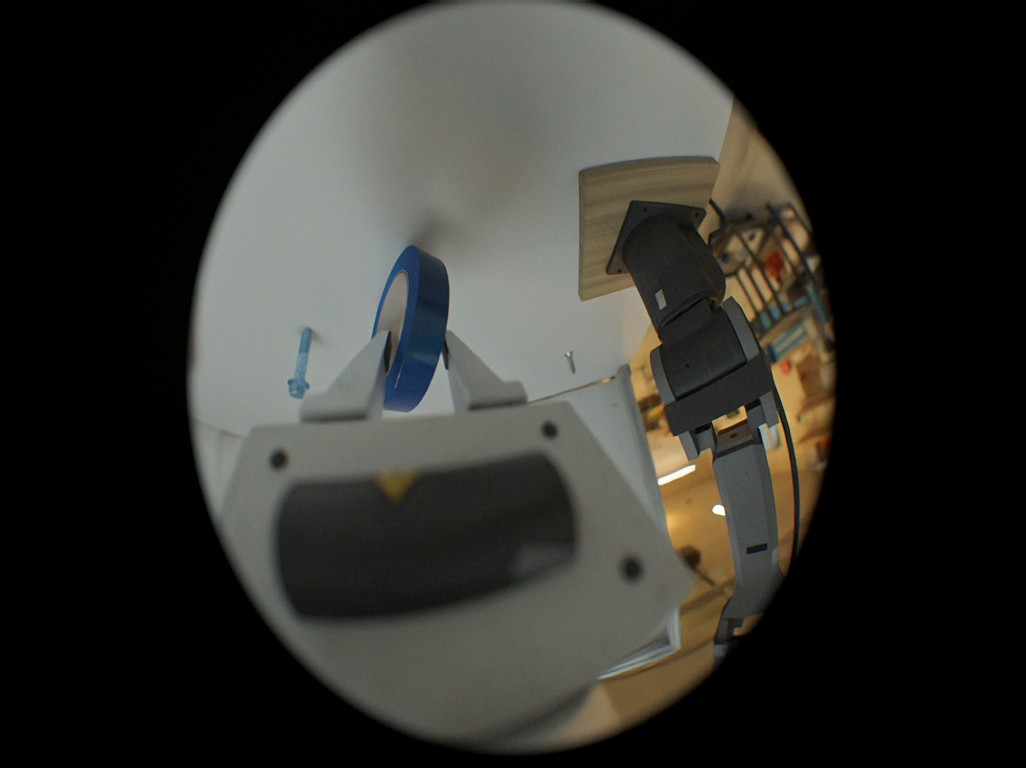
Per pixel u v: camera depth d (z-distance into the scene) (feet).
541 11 0.190
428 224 0.557
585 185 0.494
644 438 1.717
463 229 0.597
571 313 1.057
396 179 0.433
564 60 0.278
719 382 0.420
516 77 0.305
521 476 0.166
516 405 0.333
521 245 0.685
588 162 0.482
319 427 0.202
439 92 0.305
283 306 0.600
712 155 0.426
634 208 0.541
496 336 1.100
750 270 4.843
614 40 0.229
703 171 0.438
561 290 0.905
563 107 0.365
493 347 1.181
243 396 0.947
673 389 0.514
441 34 0.209
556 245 0.707
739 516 0.407
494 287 0.821
